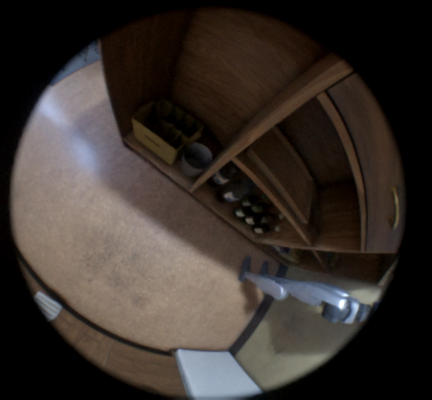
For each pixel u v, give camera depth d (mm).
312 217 399
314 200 482
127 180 616
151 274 588
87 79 477
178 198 724
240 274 797
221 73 362
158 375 216
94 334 250
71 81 389
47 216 354
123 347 295
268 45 178
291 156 423
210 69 360
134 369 191
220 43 233
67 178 446
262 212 846
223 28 167
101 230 516
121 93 306
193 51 294
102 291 442
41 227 319
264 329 628
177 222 700
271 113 153
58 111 377
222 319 692
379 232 124
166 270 626
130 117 473
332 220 391
